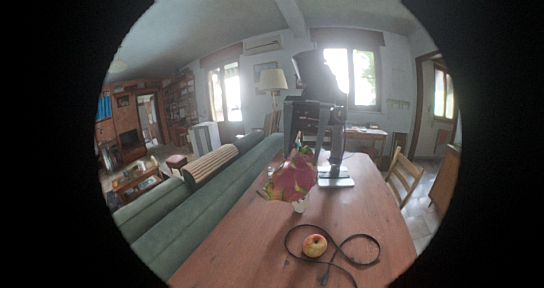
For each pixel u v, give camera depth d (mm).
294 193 193
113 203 759
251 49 2239
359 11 1110
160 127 3699
